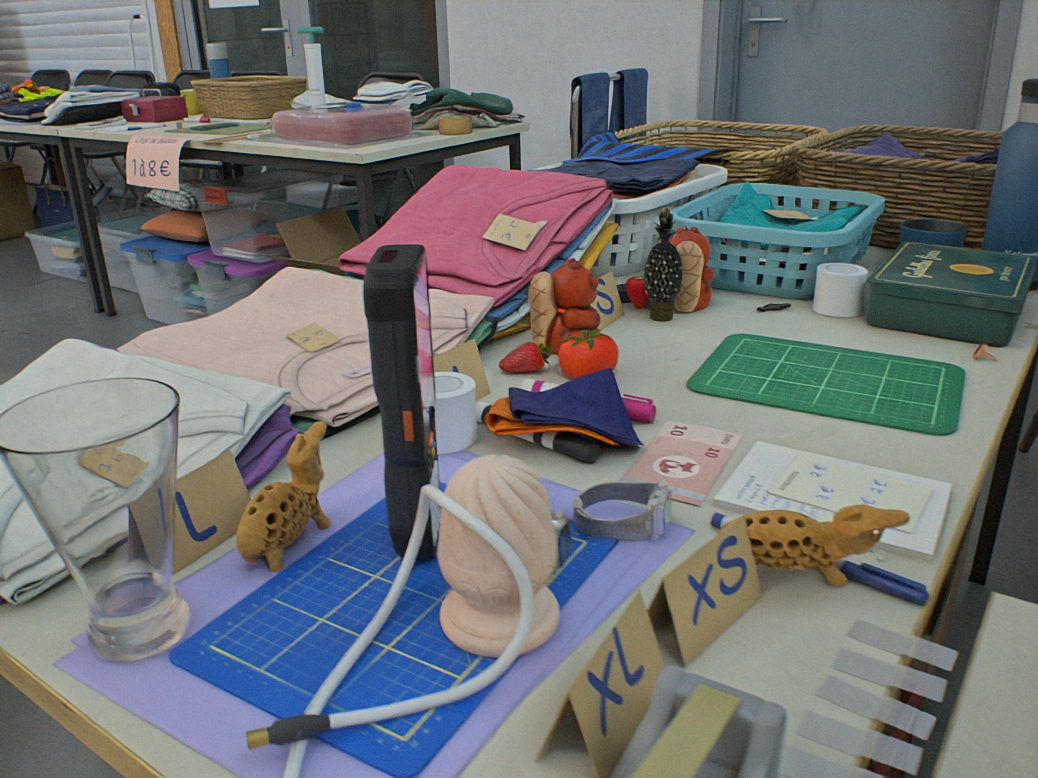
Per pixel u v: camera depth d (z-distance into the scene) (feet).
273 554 1.825
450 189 3.842
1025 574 5.734
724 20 10.231
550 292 2.892
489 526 1.480
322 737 1.399
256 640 1.624
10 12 19.430
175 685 1.527
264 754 1.378
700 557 1.592
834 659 1.555
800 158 4.354
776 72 10.527
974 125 9.473
